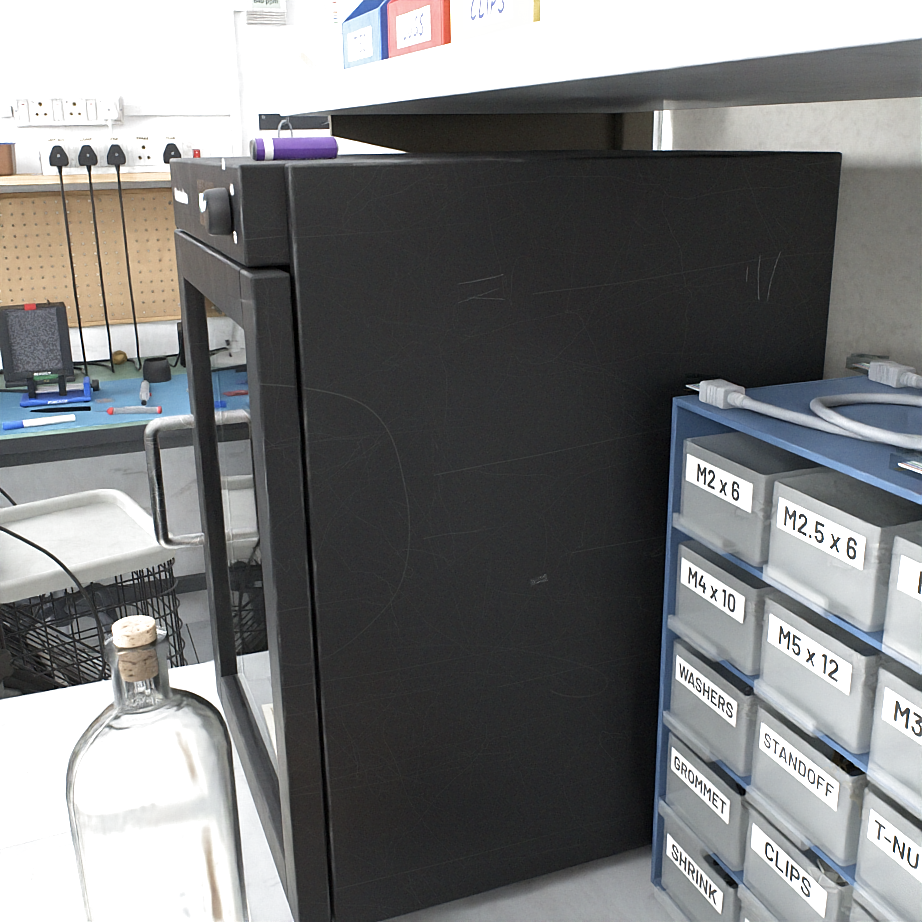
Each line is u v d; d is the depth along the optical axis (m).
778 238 0.555
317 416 0.487
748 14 0.270
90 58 2.451
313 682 0.524
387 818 0.562
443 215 0.483
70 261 2.305
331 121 0.773
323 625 0.517
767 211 0.547
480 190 0.487
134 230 2.576
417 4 0.604
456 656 0.551
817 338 0.582
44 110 2.412
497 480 0.531
